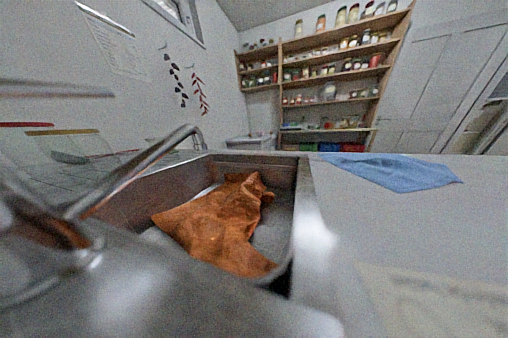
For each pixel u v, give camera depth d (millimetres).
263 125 2308
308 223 130
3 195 71
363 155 376
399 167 258
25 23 441
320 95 1715
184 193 409
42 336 66
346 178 234
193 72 1116
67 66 525
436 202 156
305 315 68
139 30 738
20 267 75
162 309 73
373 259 96
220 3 1335
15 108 437
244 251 212
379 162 281
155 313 72
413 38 1258
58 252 88
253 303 74
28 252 77
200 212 332
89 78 581
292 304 73
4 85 74
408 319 66
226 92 1615
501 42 1120
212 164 513
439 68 1297
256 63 1877
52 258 86
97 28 590
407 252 100
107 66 631
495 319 65
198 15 1119
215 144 1487
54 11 489
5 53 415
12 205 73
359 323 66
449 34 1186
